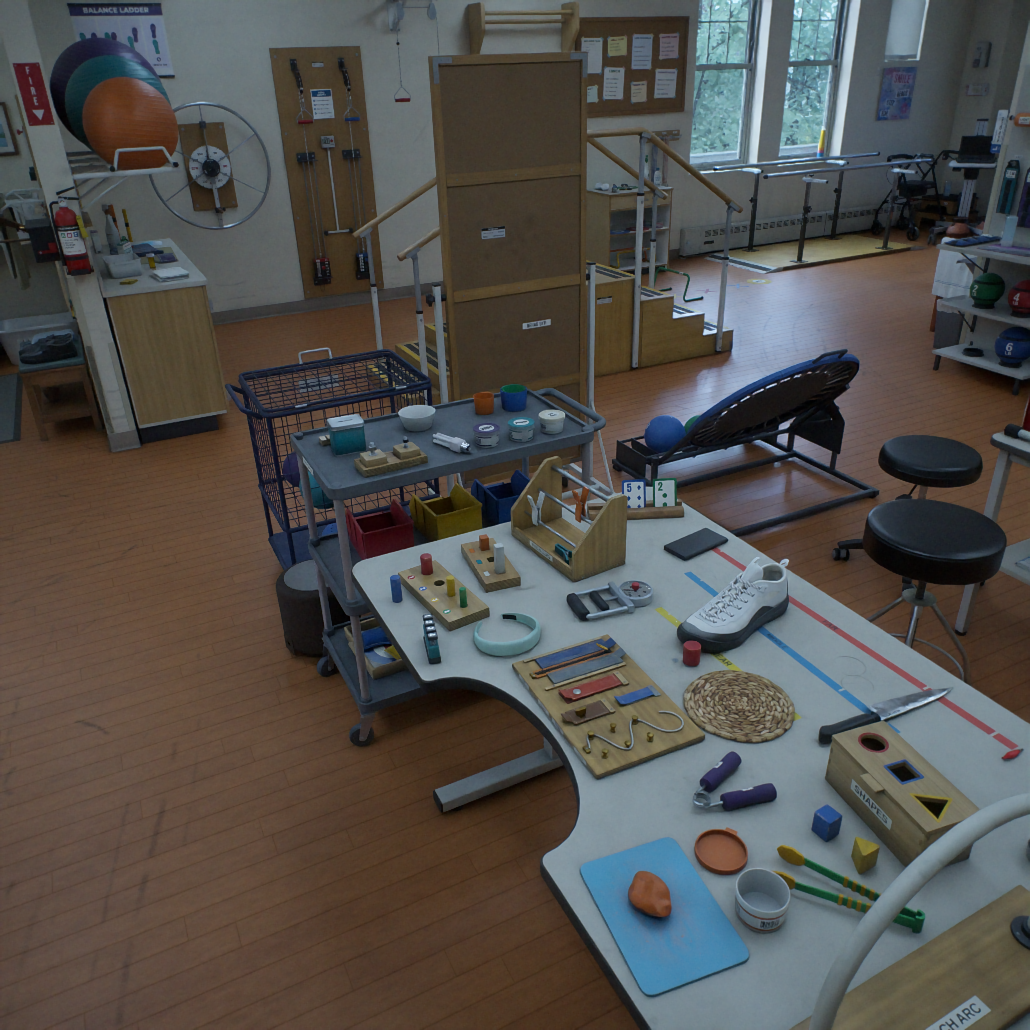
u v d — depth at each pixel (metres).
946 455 3.141
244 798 2.425
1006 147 5.074
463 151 3.087
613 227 8.317
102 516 4.042
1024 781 1.394
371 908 2.091
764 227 9.302
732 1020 1.062
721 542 2.105
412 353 5.531
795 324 6.585
